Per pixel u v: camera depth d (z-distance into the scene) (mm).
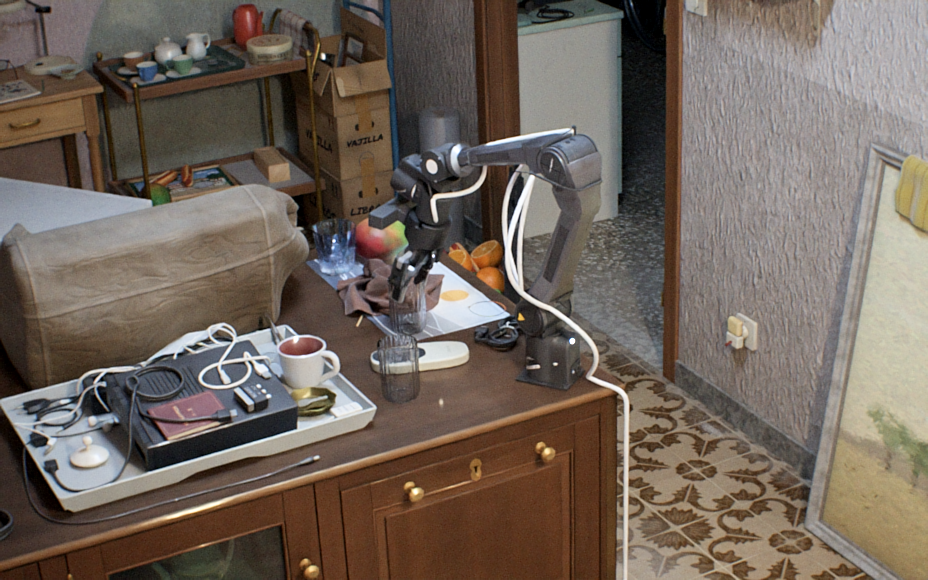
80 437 2556
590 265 5397
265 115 5831
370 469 2528
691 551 3844
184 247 2735
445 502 2626
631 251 5492
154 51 5358
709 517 3977
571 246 2563
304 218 5827
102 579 2366
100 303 2692
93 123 5081
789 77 3826
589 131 5588
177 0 5510
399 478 2561
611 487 2788
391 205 2800
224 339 2738
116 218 2756
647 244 5543
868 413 3689
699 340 4464
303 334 2905
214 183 5395
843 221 3771
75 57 5409
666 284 4525
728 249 4232
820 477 3844
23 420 2613
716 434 4348
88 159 5565
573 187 2497
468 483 2633
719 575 3748
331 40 5623
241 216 2781
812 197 3857
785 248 4004
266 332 2845
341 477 2507
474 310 2971
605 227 5692
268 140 5874
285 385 2699
